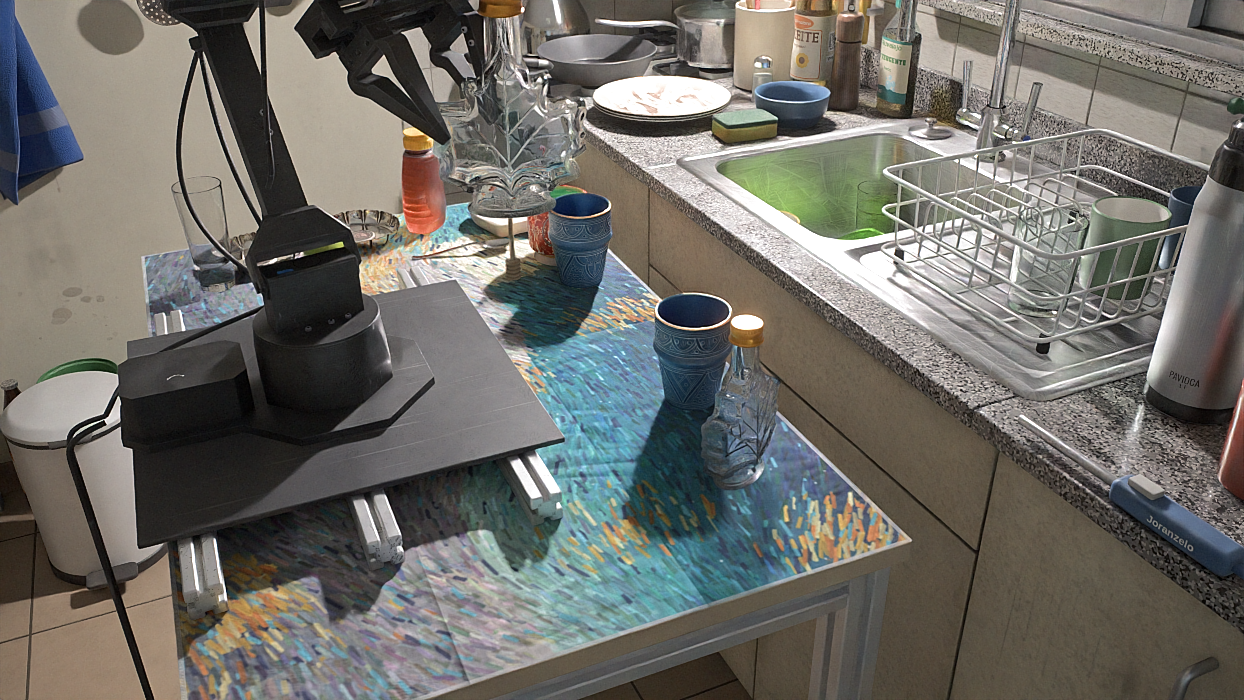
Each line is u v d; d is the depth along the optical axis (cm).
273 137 103.3
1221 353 96.7
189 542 88.5
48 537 210.7
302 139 235.0
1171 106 145.1
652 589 87.2
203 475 95.7
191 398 99.4
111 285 232.1
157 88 218.2
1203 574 82.7
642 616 84.5
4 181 206.0
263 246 100.1
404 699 77.4
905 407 117.4
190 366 102.1
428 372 109.3
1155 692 92.4
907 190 177.3
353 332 101.8
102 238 227.0
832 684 100.1
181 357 103.7
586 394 113.7
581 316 129.4
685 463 102.5
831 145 174.4
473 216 152.6
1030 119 156.1
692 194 154.5
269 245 100.3
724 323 105.6
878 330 117.9
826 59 189.1
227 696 77.9
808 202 177.0
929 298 125.4
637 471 101.5
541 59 207.6
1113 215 121.2
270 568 90.1
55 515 206.1
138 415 98.1
